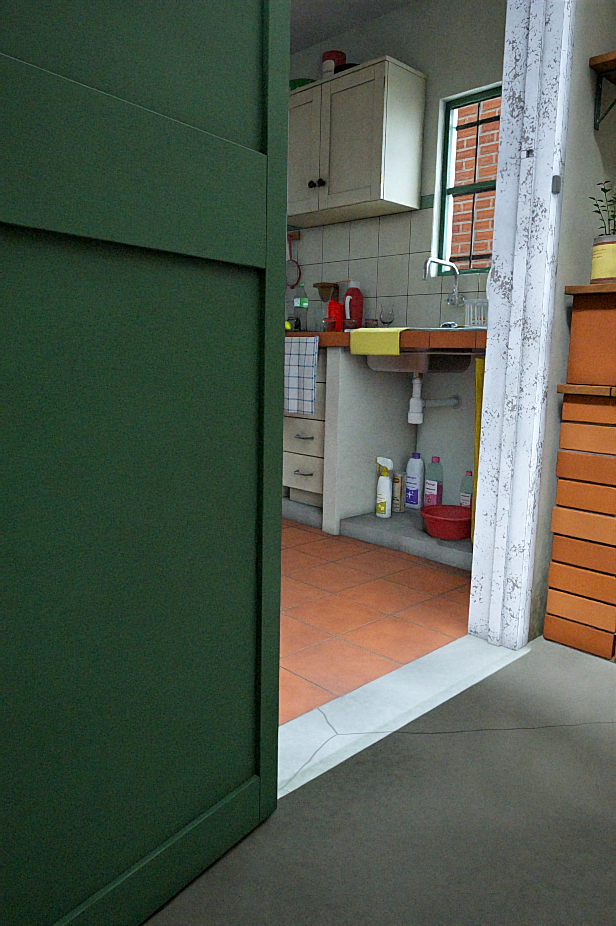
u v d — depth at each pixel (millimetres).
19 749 764
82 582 809
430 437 3324
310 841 1128
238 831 1103
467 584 2427
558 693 1646
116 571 850
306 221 3587
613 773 1330
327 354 2958
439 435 3284
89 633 826
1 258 683
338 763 1346
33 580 755
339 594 2295
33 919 805
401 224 3312
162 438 887
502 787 1281
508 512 1843
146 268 834
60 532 777
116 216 777
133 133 783
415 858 1094
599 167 1856
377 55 3325
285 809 1206
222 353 960
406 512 3208
